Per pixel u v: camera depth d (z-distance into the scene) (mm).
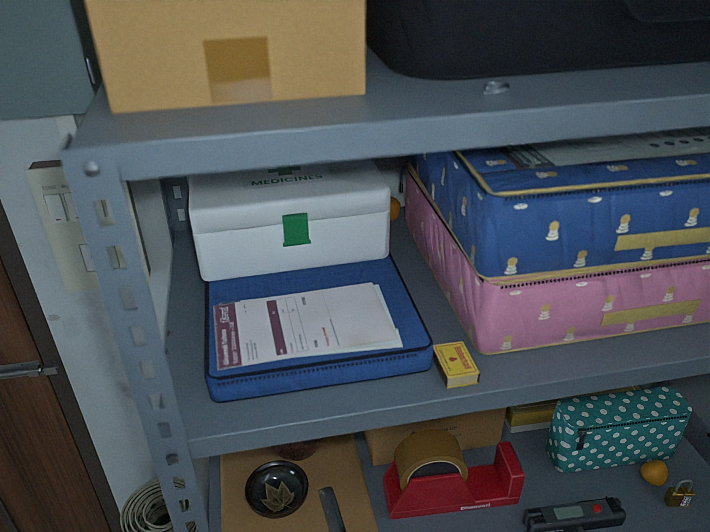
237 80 462
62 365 1036
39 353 1018
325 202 705
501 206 564
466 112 448
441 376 636
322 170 761
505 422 1035
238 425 587
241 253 718
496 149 639
